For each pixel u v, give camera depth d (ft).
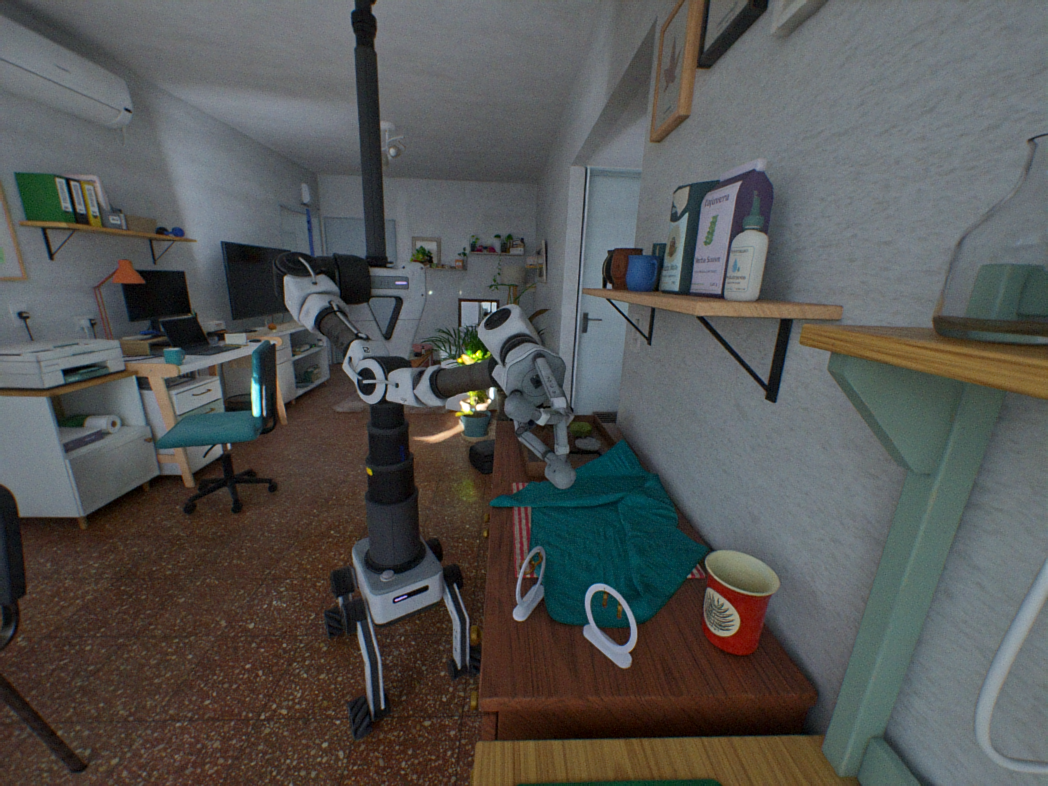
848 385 1.083
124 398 7.775
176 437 6.949
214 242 11.829
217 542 6.719
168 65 8.795
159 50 8.198
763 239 1.667
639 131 6.818
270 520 7.360
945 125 1.292
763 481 2.150
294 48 7.950
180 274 9.910
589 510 2.925
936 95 1.321
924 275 1.347
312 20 7.045
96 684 4.380
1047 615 1.027
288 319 15.973
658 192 3.729
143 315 8.923
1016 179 1.109
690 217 2.258
